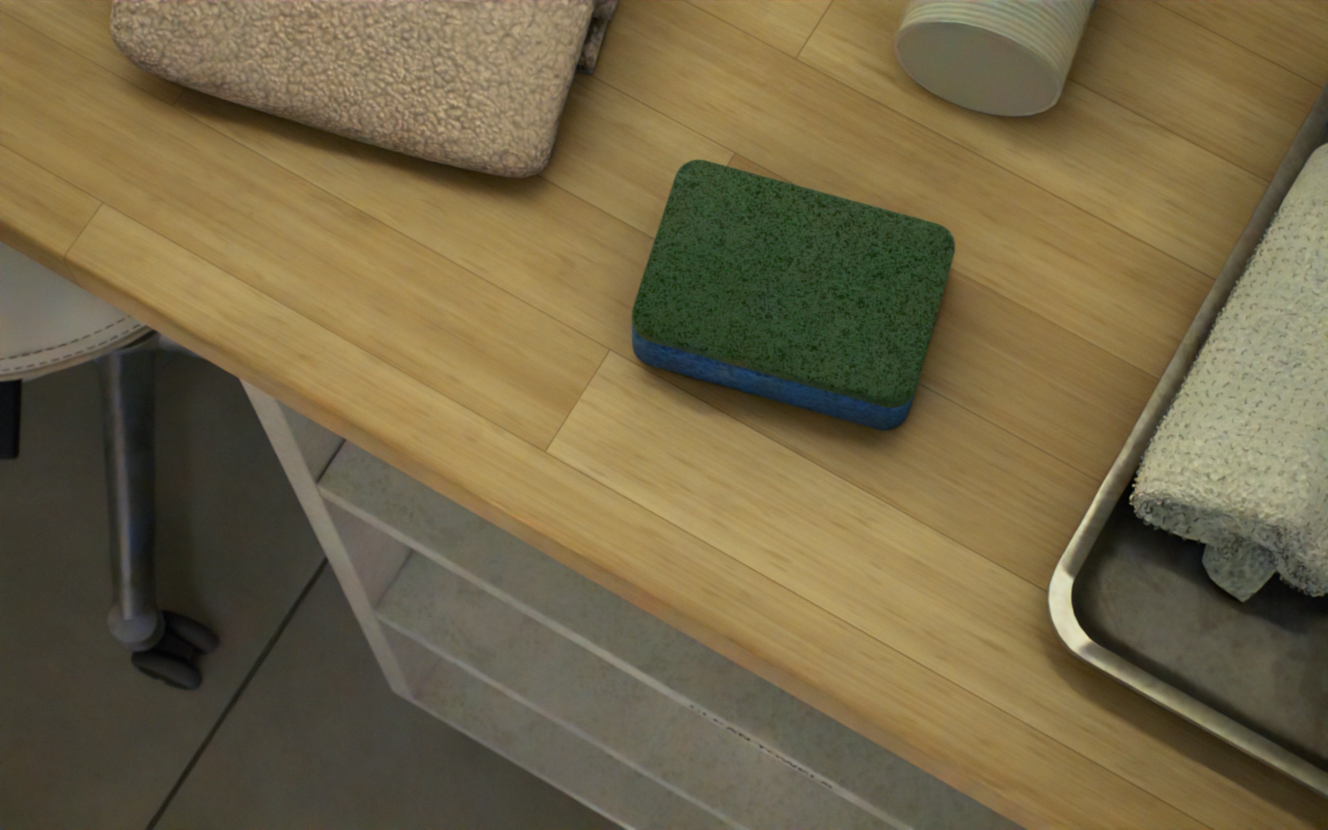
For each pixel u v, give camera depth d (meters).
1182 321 0.808
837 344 0.771
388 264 0.812
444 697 1.538
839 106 0.833
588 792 1.519
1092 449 0.794
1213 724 0.745
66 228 0.815
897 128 0.830
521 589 1.065
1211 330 0.782
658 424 0.795
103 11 0.842
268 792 1.635
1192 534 0.762
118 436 1.604
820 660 0.770
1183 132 0.831
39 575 1.682
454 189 0.821
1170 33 0.843
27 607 1.675
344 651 1.667
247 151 0.825
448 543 1.071
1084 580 0.771
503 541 1.072
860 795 1.037
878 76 0.836
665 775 1.280
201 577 1.682
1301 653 0.769
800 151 0.827
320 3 0.797
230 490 1.703
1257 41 0.842
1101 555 0.775
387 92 0.801
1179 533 0.764
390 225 0.817
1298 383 0.742
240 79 0.808
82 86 0.832
